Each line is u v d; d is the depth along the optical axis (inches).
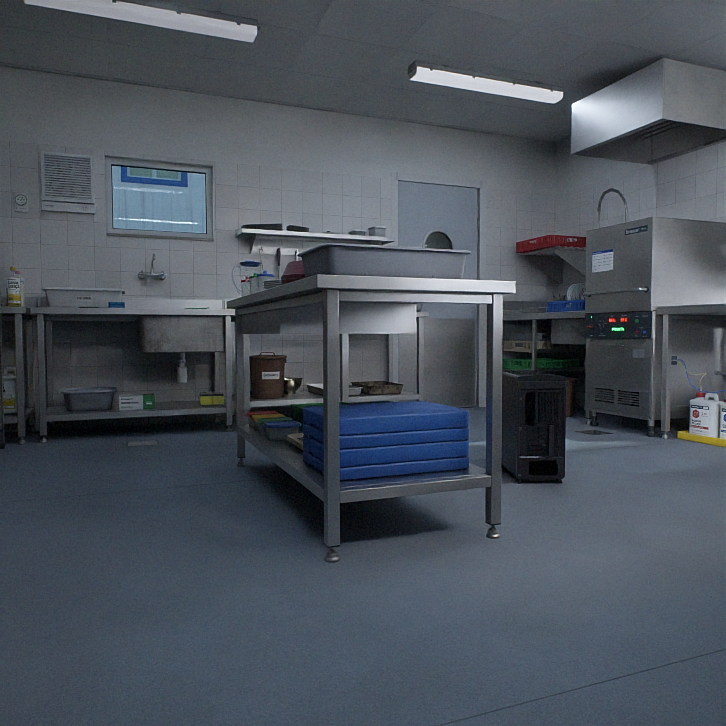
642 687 48.63
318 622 59.71
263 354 203.52
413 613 61.59
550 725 43.94
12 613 61.79
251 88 188.89
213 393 198.08
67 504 101.43
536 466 125.34
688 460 135.47
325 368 74.65
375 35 155.57
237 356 128.95
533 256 235.46
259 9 142.98
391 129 216.76
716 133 177.59
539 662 52.36
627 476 120.43
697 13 145.20
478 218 232.31
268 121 200.73
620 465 130.49
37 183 177.11
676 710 45.65
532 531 87.06
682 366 162.42
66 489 111.27
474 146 229.33
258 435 117.00
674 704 46.39
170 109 189.48
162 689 48.50
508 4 141.05
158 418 192.21
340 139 210.02
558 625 58.99
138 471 125.77
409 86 187.64
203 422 195.61
